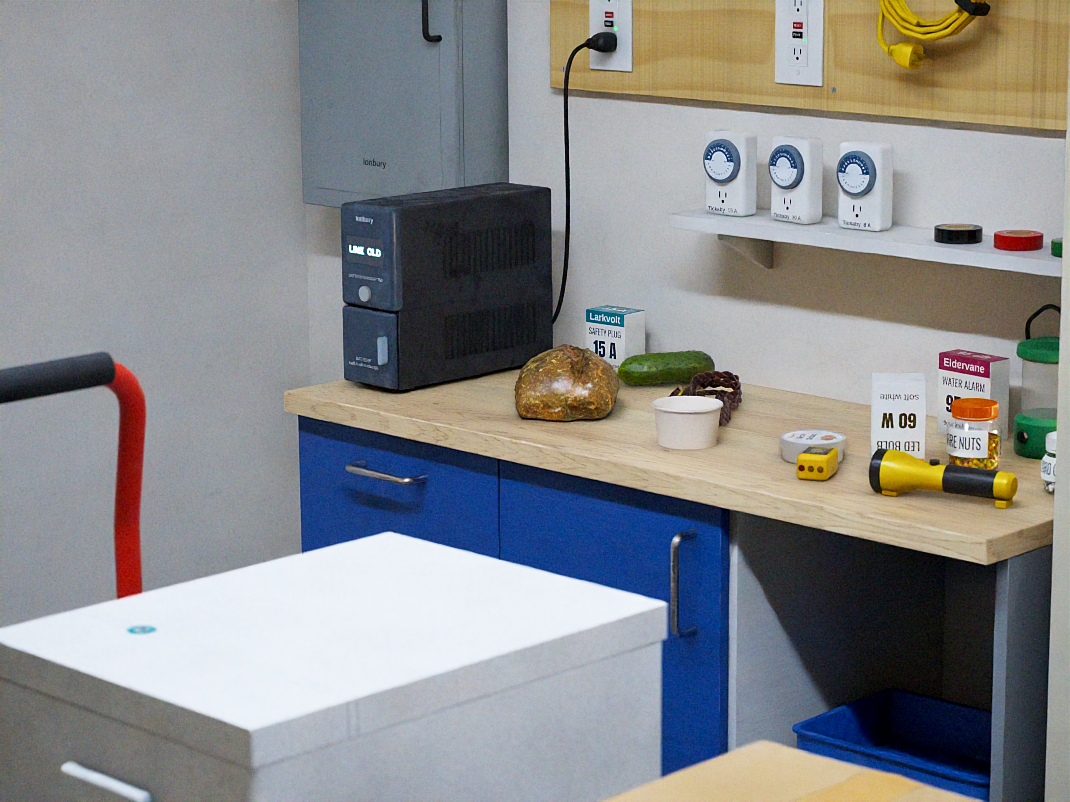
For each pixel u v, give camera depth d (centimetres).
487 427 371.7
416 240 391.7
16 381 239.8
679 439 357.1
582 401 372.9
